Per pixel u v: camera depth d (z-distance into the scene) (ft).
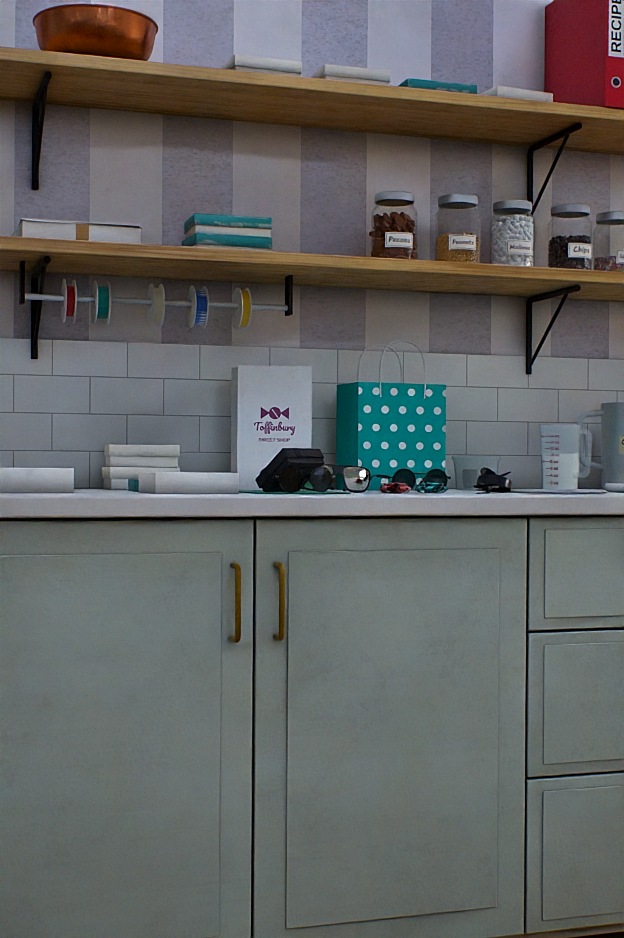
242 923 7.145
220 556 7.084
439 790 7.482
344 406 8.979
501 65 9.747
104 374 8.844
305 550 7.240
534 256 9.840
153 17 8.954
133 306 8.926
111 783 6.913
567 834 7.734
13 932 6.765
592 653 7.776
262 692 7.170
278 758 7.201
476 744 7.550
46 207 8.746
